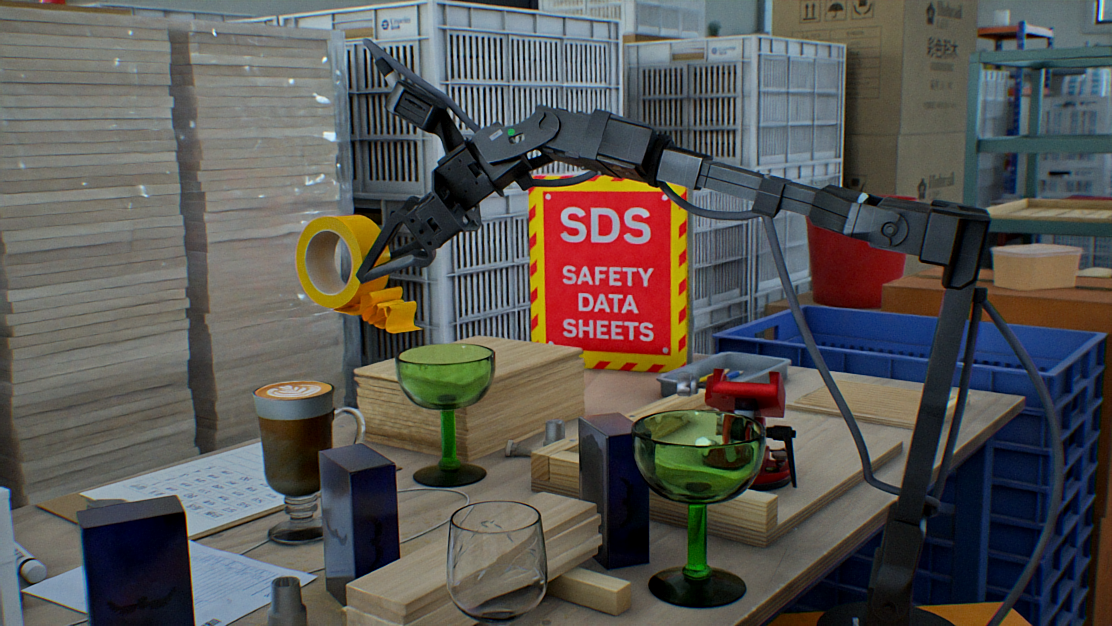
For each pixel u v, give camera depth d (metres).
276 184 1.704
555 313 1.757
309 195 1.759
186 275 1.590
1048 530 0.899
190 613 0.792
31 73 1.382
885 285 2.293
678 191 1.656
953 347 0.853
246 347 1.696
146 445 1.572
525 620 0.875
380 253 0.949
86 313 1.475
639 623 0.866
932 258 0.820
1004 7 12.072
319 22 2.103
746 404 1.132
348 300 0.983
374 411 1.363
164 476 1.239
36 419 1.441
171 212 1.561
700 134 3.029
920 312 2.256
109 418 1.522
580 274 1.731
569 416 1.451
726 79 2.945
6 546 0.697
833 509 1.109
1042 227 2.695
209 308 1.637
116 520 0.763
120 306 1.513
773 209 0.873
